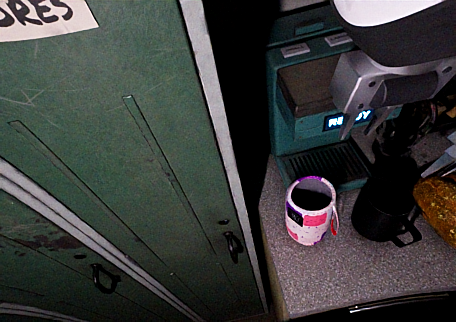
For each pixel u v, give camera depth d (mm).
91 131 329
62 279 628
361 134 769
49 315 785
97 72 275
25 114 298
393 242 543
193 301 943
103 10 236
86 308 805
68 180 386
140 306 878
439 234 559
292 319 789
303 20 601
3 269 542
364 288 529
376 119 334
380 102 263
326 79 469
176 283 780
